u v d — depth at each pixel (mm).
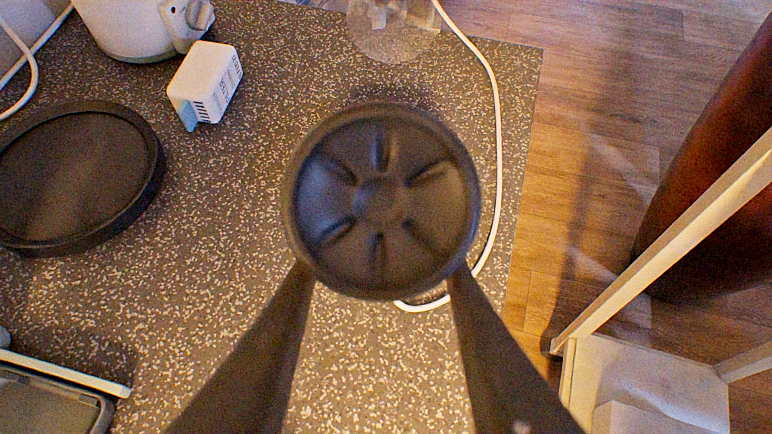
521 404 93
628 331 1360
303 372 413
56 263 463
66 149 511
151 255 468
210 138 540
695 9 2057
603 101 1793
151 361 417
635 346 1133
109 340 426
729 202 629
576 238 1507
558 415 90
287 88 578
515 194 504
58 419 391
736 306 1398
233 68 554
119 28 546
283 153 530
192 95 513
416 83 583
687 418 1041
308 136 121
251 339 108
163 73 590
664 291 1323
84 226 465
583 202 1573
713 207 646
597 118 1752
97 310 440
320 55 606
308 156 121
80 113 540
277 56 605
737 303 1402
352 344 425
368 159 127
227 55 542
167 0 544
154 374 412
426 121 120
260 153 529
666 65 1888
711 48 1937
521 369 102
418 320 436
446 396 404
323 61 601
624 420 944
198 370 414
